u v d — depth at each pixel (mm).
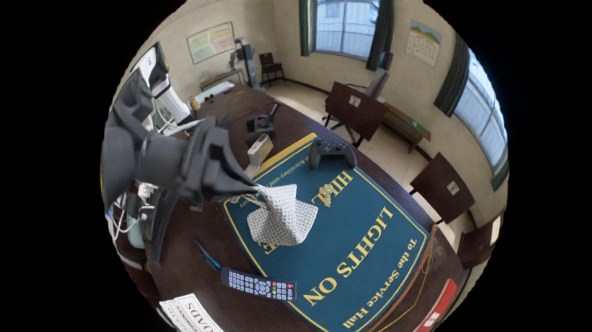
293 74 2643
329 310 146
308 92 2417
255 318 123
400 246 216
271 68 2296
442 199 336
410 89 1029
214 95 847
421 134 1066
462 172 772
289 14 1195
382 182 328
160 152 54
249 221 264
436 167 338
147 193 251
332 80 1991
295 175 342
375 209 282
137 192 699
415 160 1338
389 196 300
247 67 1598
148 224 152
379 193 307
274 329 107
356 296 161
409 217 258
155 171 50
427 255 180
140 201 133
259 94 700
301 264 215
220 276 178
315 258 223
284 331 106
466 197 207
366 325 96
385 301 132
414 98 1059
